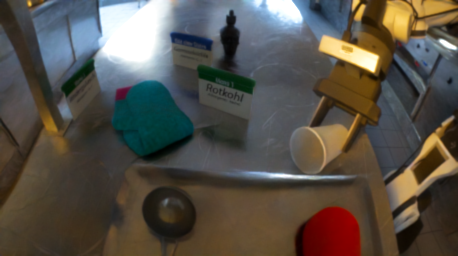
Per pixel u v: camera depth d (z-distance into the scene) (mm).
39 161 333
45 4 1248
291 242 277
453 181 1008
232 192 328
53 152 352
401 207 616
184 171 331
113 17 3374
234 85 399
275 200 321
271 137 408
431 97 1289
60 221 264
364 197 315
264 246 273
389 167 1484
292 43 678
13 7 212
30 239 228
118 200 290
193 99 469
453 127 544
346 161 375
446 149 569
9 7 208
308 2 4380
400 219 622
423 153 608
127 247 258
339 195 326
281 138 407
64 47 1752
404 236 916
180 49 524
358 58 274
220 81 406
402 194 634
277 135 411
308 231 266
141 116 383
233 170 357
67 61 1859
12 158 1142
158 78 516
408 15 276
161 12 839
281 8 935
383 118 1875
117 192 295
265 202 318
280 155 381
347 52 284
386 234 272
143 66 551
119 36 684
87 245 249
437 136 608
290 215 305
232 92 410
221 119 433
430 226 1084
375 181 345
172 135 374
